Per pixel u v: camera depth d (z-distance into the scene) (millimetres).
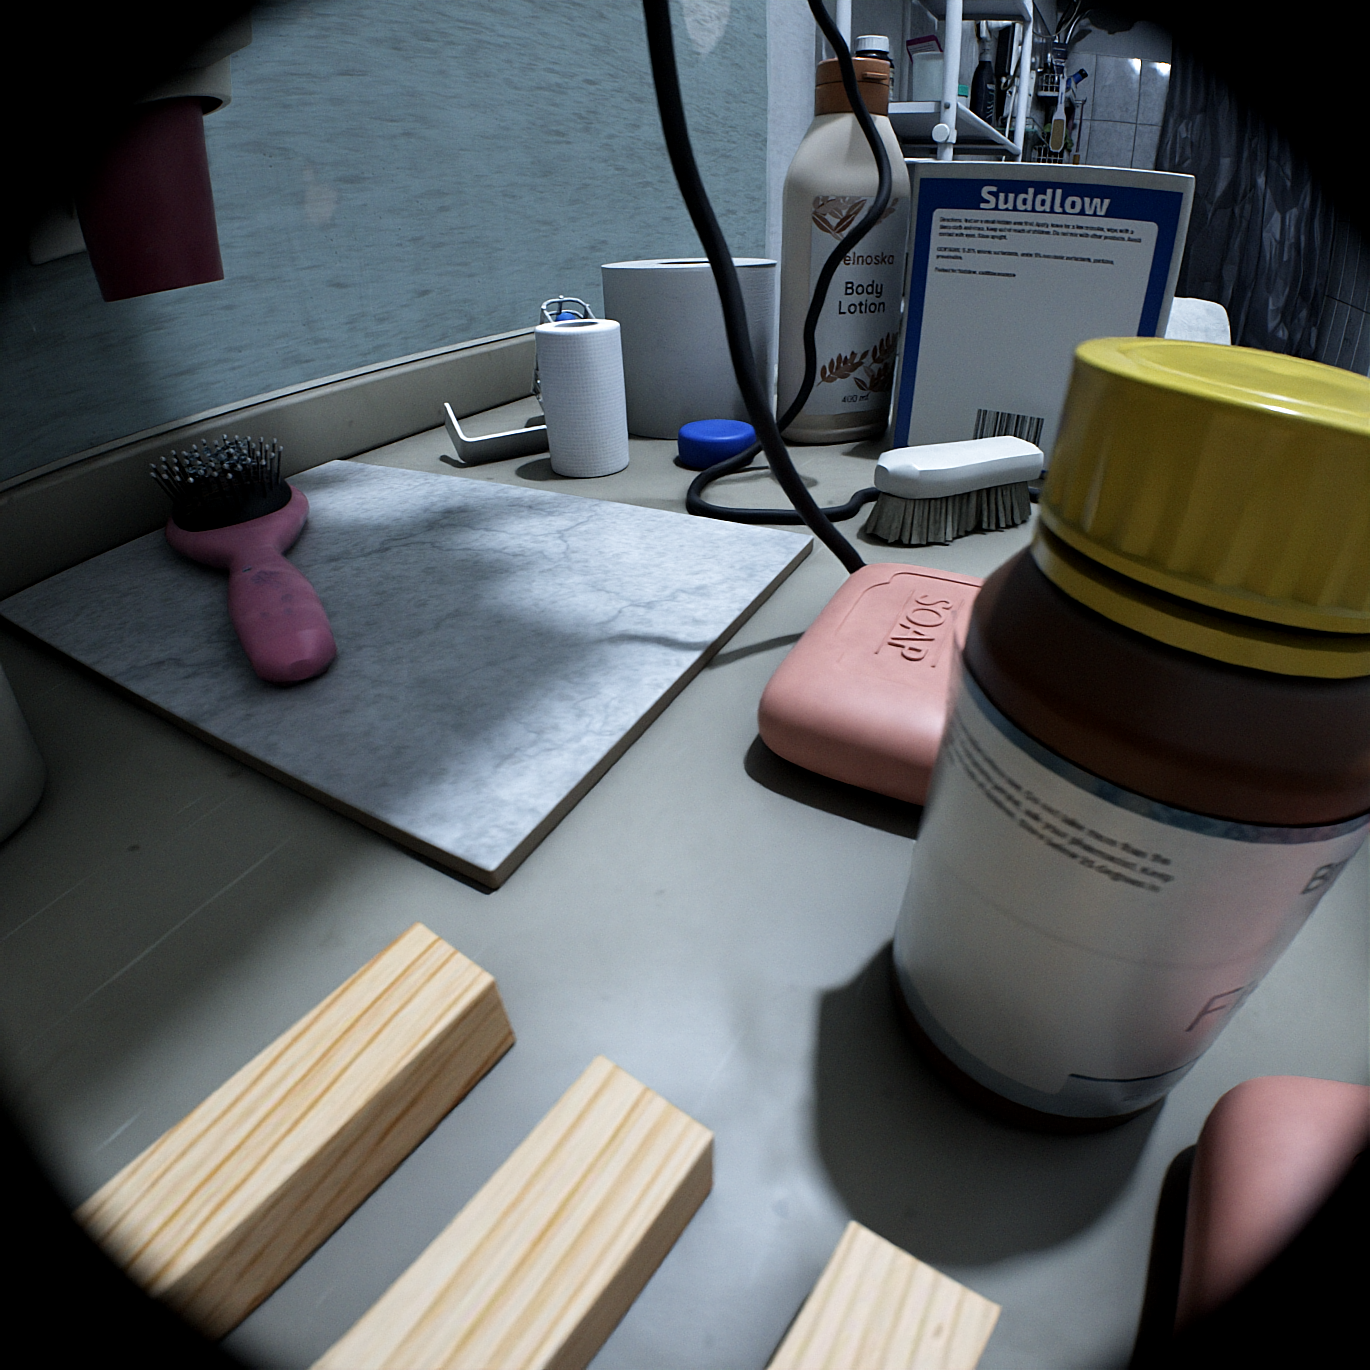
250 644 201
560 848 161
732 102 713
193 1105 111
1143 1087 93
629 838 163
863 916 144
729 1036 123
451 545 292
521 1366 68
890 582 208
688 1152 88
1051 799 76
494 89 454
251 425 371
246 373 374
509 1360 69
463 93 434
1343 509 52
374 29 363
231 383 368
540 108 496
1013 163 300
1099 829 73
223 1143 88
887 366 411
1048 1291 87
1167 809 67
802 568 281
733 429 392
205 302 341
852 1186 102
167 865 157
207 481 301
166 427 339
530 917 145
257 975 133
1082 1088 94
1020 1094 100
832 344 390
